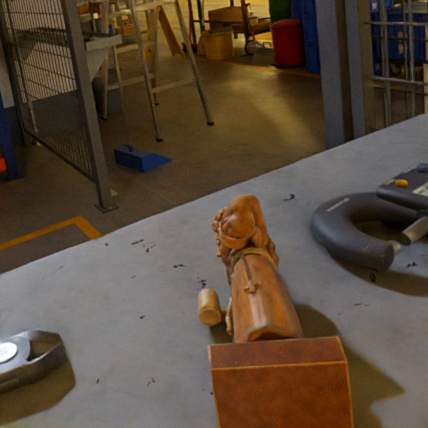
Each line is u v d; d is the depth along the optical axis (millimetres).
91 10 8222
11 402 214
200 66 5262
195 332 235
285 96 3817
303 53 4596
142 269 289
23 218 2593
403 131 413
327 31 1046
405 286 241
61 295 279
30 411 208
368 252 248
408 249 267
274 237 298
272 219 318
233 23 5500
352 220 282
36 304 275
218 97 4082
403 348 207
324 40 1059
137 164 2924
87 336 244
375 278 250
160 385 209
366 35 1000
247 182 372
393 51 3765
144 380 213
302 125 3190
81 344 240
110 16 3597
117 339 239
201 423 189
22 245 2332
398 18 3666
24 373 216
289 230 303
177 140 3302
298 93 3835
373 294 240
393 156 373
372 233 286
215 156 2948
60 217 2536
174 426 190
